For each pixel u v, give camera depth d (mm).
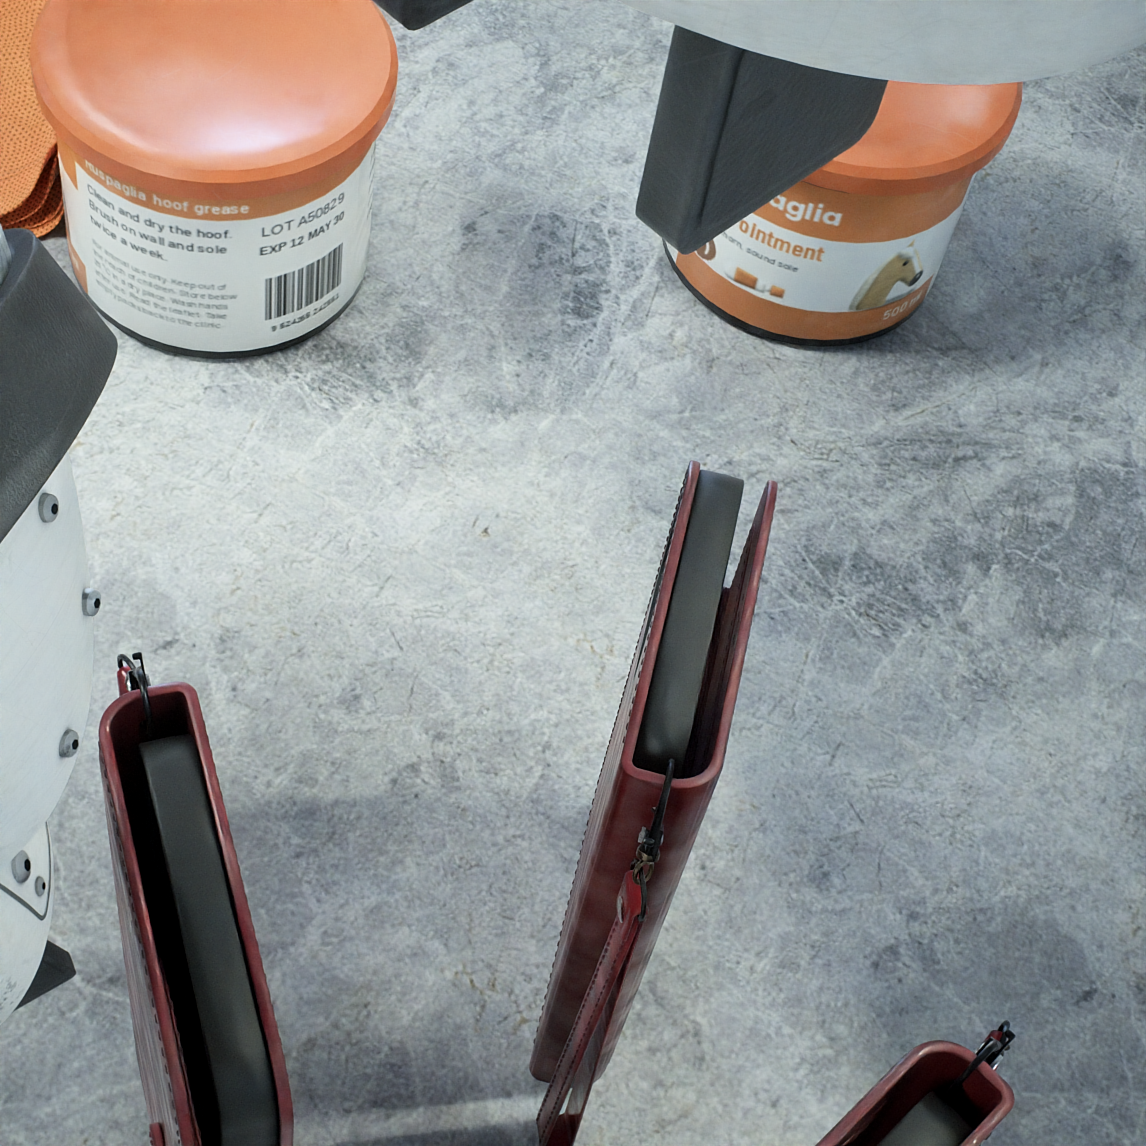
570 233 720
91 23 622
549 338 691
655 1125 539
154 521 628
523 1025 550
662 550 646
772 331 697
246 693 598
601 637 625
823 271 670
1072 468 688
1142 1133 556
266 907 560
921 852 596
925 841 599
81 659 239
